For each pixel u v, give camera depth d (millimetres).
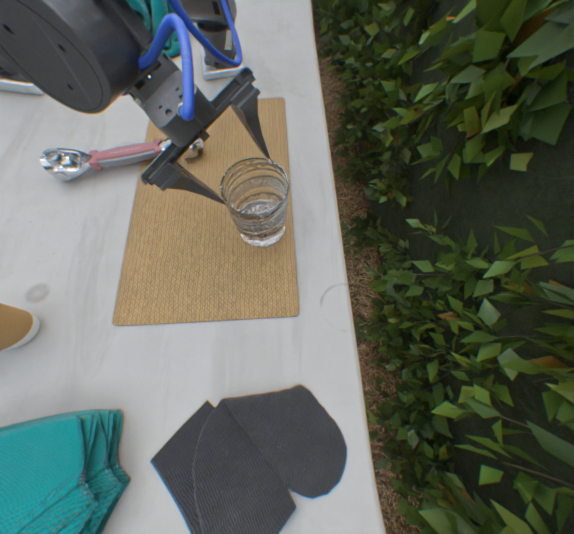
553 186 415
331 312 395
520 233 298
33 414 359
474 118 431
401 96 723
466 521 547
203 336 387
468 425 623
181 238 444
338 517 310
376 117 1084
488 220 526
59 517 281
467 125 432
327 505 313
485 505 584
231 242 439
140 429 346
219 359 375
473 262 459
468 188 578
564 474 467
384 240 911
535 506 526
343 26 1123
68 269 432
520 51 331
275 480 318
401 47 700
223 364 373
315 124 532
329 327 387
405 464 777
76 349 385
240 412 336
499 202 498
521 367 356
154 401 358
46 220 467
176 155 338
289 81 580
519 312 470
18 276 429
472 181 565
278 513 303
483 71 423
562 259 319
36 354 385
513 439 520
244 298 404
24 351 387
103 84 226
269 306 398
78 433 296
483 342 389
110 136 535
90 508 284
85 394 363
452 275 568
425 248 769
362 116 1063
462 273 512
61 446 294
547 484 493
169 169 324
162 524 314
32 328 385
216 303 402
